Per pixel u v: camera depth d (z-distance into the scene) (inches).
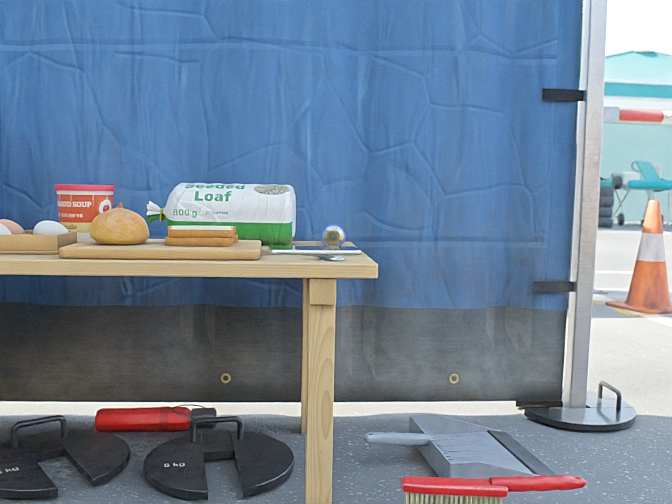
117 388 55.83
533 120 56.93
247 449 47.03
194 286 57.23
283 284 56.71
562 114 56.20
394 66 55.46
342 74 55.92
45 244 38.06
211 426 52.36
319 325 37.47
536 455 48.97
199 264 36.05
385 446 50.34
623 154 530.69
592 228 56.37
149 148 54.82
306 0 54.66
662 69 440.99
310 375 37.73
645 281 113.82
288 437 51.82
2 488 39.68
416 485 38.54
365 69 56.39
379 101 56.24
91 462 44.00
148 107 54.60
